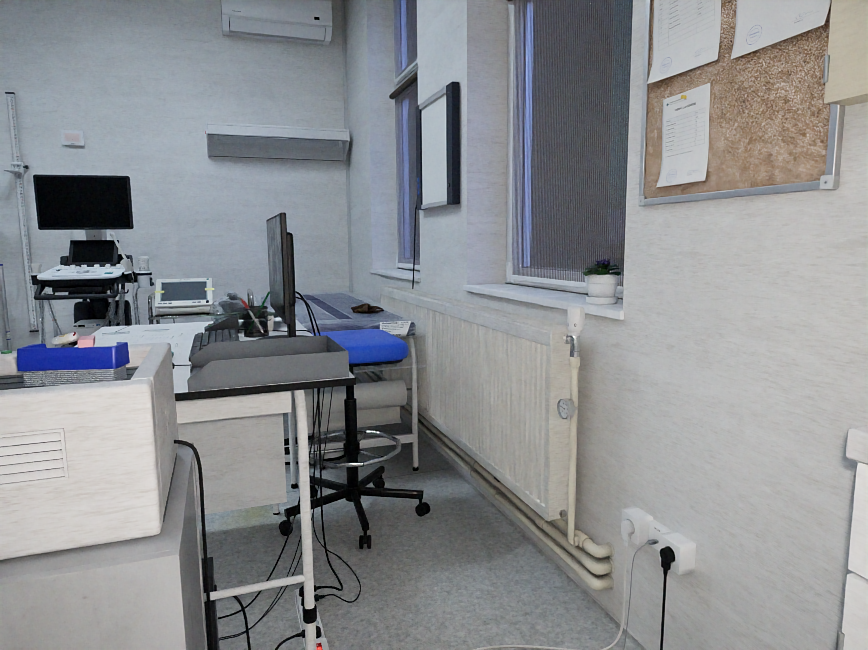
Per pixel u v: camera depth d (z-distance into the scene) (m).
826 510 1.106
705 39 1.298
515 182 2.511
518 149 2.471
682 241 1.412
